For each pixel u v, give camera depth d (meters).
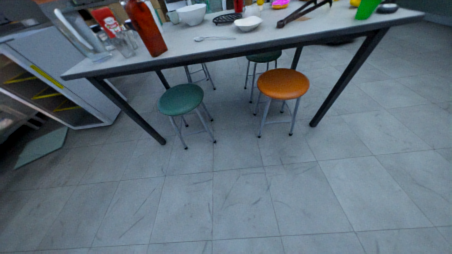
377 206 0.714
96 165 1.143
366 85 1.310
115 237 0.789
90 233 0.820
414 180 0.764
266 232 0.709
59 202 0.976
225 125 1.231
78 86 1.179
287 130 1.102
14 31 1.379
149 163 1.083
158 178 0.989
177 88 0.898
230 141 1.110
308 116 1.165
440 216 0.656
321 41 0.562
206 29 0.718
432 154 0.838
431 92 1.146
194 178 0.951
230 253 0.676
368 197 0.744
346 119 1.091
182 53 0.540
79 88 1.185
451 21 1.803
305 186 0.822
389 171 0.811
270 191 0.831
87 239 0.802
